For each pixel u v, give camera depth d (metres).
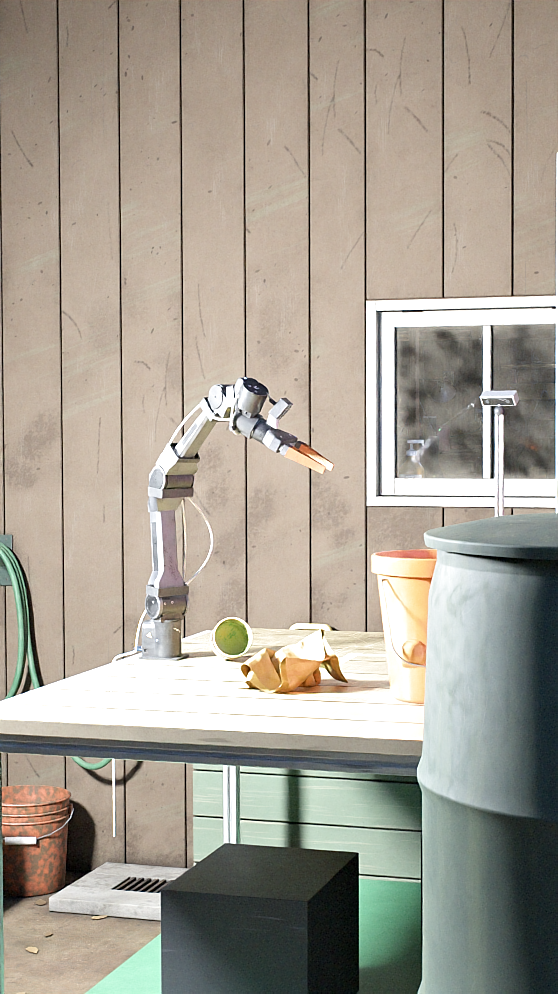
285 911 3.139
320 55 4.986
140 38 5.152
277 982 3.150
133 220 5.184
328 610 5.052
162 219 5.155
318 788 4.589
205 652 3.960
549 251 4.811
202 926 3.189
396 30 4.915
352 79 4.960
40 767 5.357
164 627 3.833
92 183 5.219
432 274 4.914
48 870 5.071
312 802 4.595
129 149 5.178
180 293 5.149
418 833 4.511
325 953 3.246
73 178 5.237
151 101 5.150
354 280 4.985
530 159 4.816
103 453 5.246
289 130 5.024
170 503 3.846
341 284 4.997
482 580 1.912
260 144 5.053
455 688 1.945
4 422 5.342
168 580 3.843
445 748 1.964
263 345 5.077
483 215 4.863
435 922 2.000
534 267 4.826
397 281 4.946
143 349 5.192
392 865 4.536
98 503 5.259
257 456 5.097
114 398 5.228
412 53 4.904
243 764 2.943
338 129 4.979
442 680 1.977
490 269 4.864
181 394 5.162
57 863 5.096
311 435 5.045
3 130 5.300
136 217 5.180
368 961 3.688
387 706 3.185
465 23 4.855
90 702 3.247
